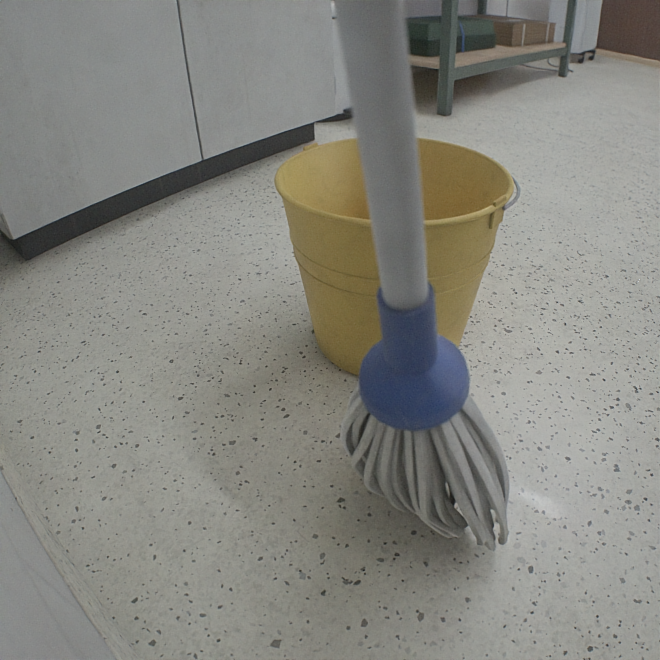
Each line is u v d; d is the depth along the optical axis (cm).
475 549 45.0
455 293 54.4
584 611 38.9
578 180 114.8
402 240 21.2
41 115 77.7
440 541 46.0
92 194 92.5
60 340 73.0
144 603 41.7
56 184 85.8
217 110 105.4
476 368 64.7
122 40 82.1
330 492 51.1
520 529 46.2
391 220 20.4
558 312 73.3
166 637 39.2
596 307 73.9
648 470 50.0
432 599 41.4
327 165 65.8
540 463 52.3
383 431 32.0
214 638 39.2
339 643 38.7
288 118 121.7
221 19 94.8
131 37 83.0
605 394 59.5
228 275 85.0
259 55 106.3
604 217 98.6
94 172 90.7
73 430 58.6
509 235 92.6
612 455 52.1
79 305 80.3
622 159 128.3
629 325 70.1
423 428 28.8
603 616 38.2
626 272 81.6
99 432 58.4
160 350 70.2
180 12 87.6
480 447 33.2
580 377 62.2
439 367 28.2
